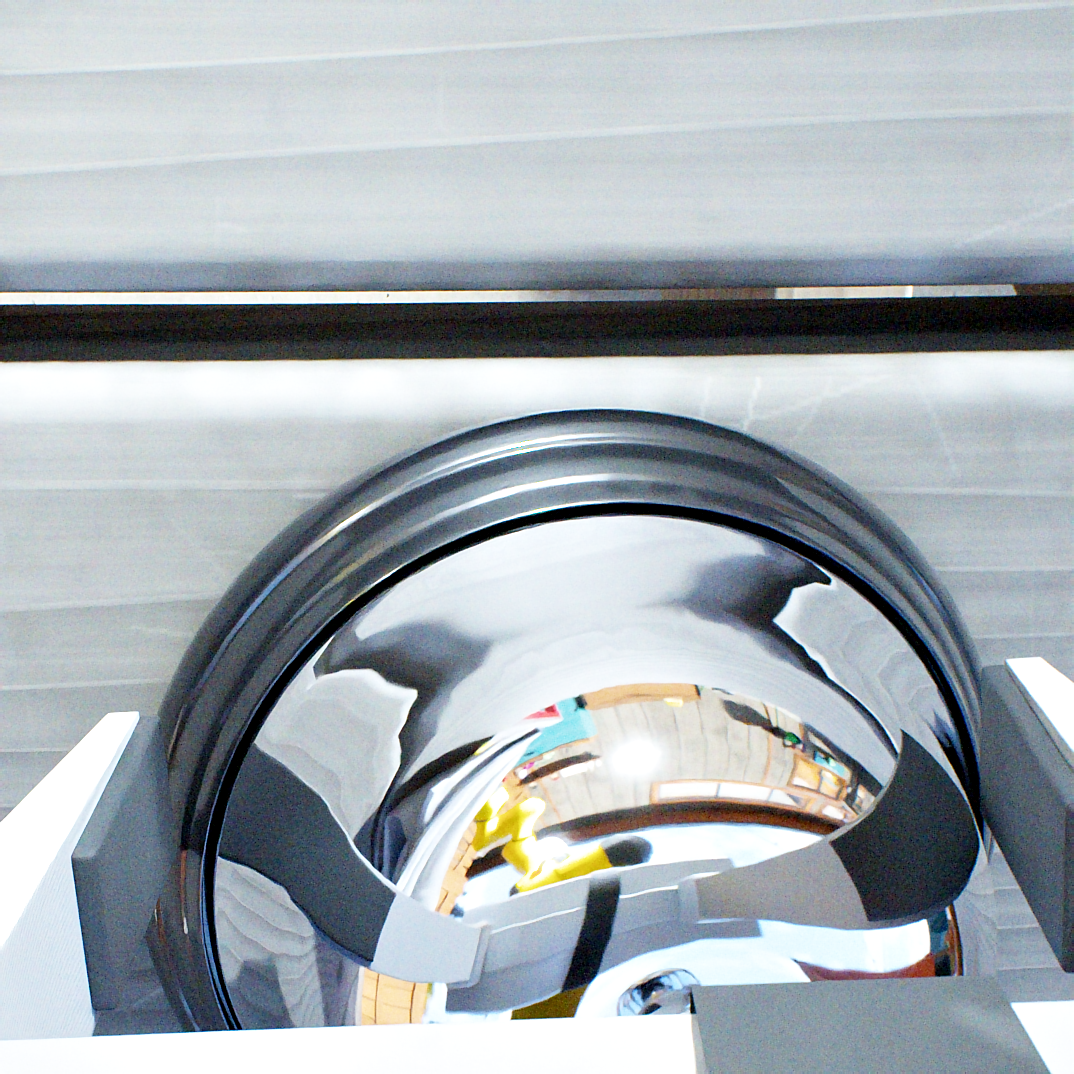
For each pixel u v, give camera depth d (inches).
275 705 7.57
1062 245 7.84
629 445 7.65
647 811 6.54
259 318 8.61
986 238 7.79
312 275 7.64
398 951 6.75
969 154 7.68
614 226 7.64
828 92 7.55
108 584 7.94
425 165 7.50
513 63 7.41
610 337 8.32
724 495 7.57
